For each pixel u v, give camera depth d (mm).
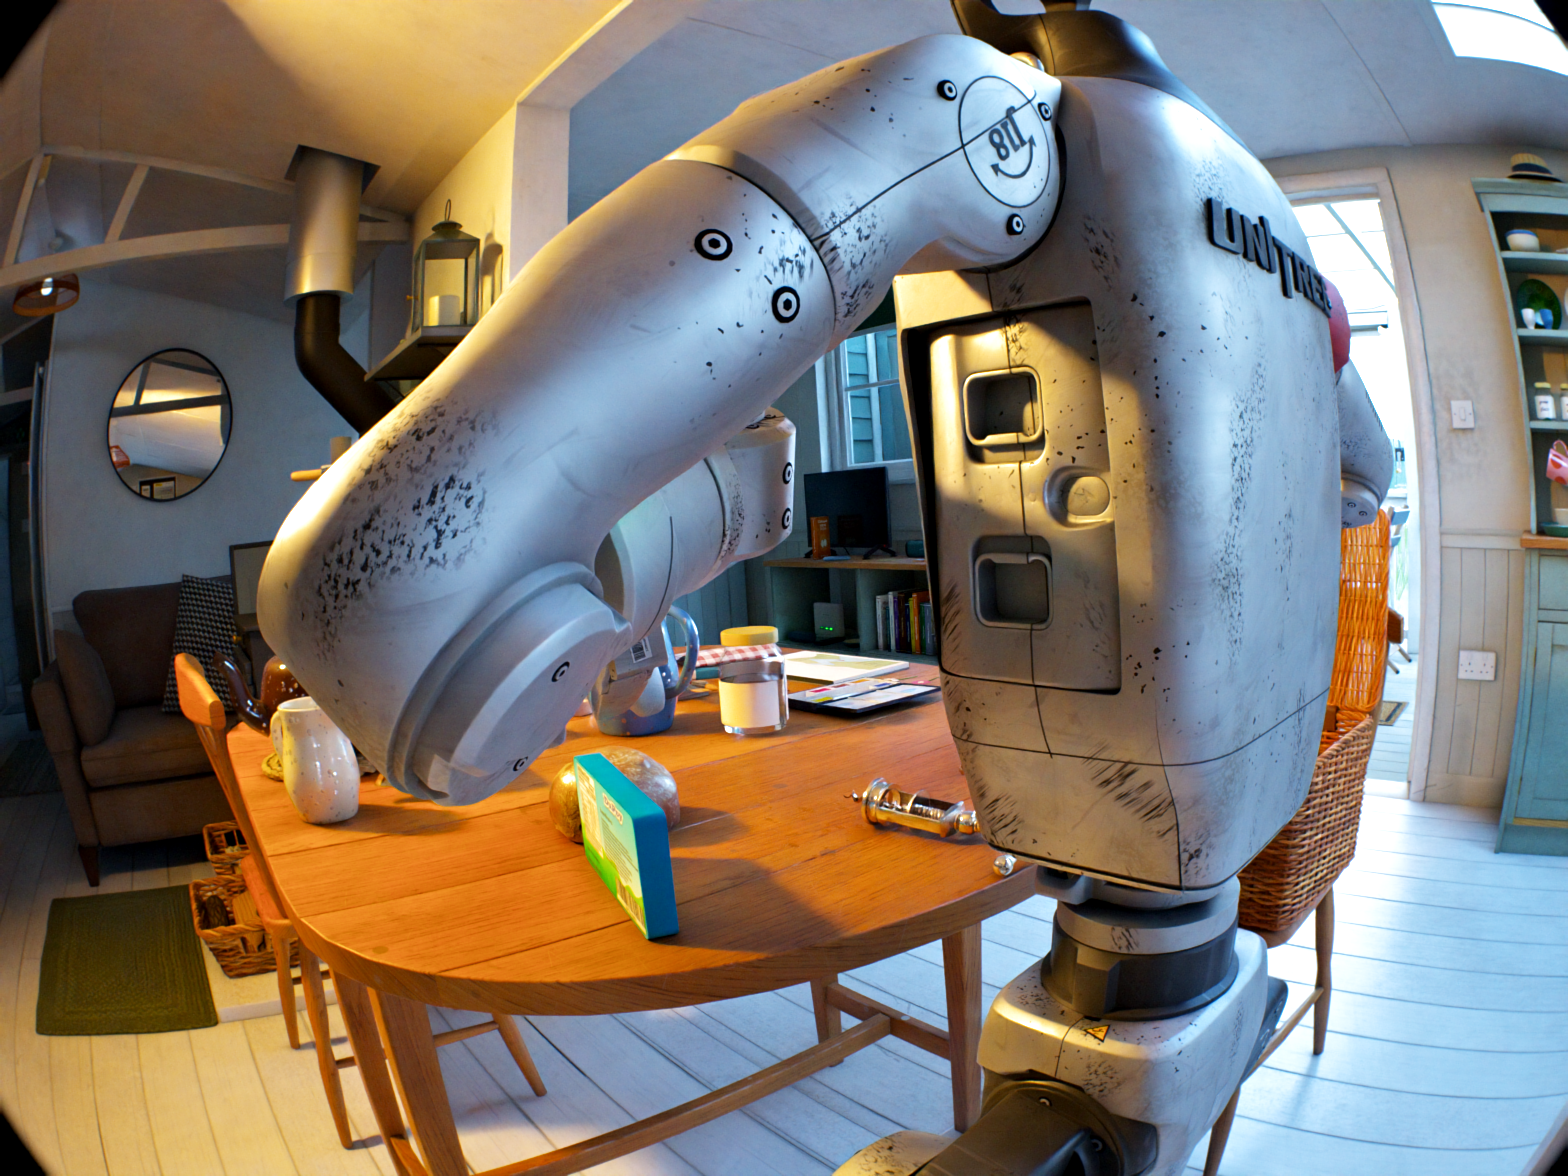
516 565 169
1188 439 245
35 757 3312
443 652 162
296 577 158
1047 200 234
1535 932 1245
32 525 2521
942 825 612
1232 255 250
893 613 3598
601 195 2874
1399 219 2048
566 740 968
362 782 805
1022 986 371
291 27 1227
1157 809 279
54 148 1357
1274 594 279
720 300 183
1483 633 2049
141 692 2560
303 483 3360
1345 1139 927
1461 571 2102
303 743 664
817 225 194
